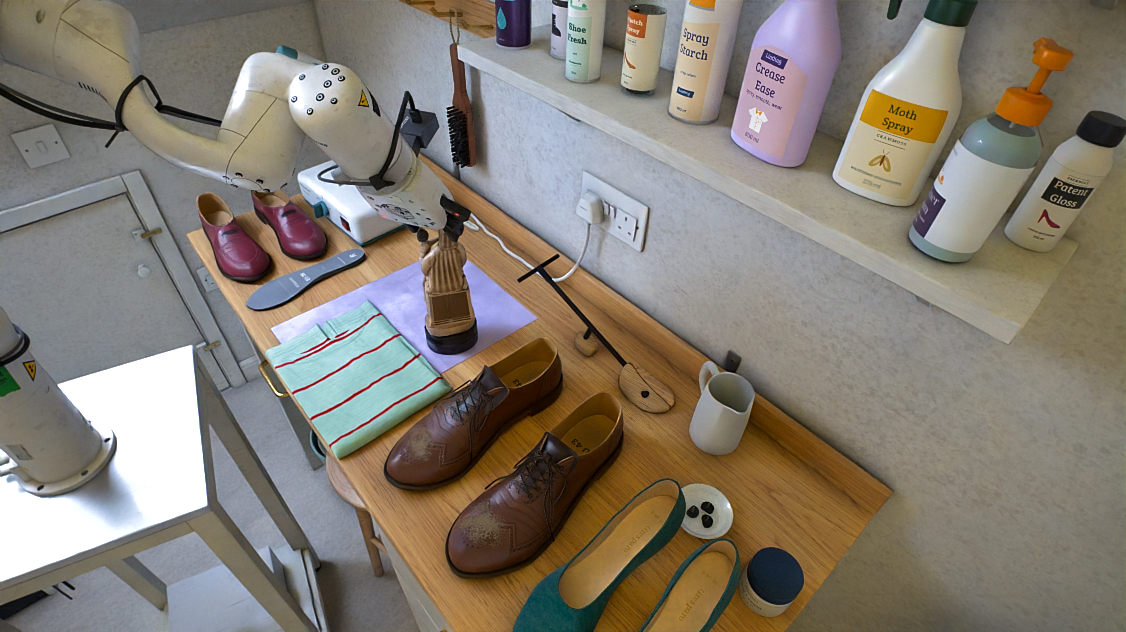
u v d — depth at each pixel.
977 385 0.610
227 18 1.367
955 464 0.671
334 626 1.418
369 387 0.878
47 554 0.686
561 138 0.962
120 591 1.447
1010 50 0.462
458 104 1.090
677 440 0.844
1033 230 0.457
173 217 1.532
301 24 1.489
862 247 0.465
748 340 0.842
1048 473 0.589
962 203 0.414
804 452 0.812
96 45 0.472
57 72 0.480
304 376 0.891
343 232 1.191
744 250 0.774
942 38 0.423
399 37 1.220
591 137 0.905
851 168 0.513
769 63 0.512
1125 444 0.521
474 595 0.671
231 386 1.952
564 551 0.715
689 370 0.928
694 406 0.892
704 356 0.902
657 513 0.683
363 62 1.408
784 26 0.490
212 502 0.771
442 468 0.762
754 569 0.648
